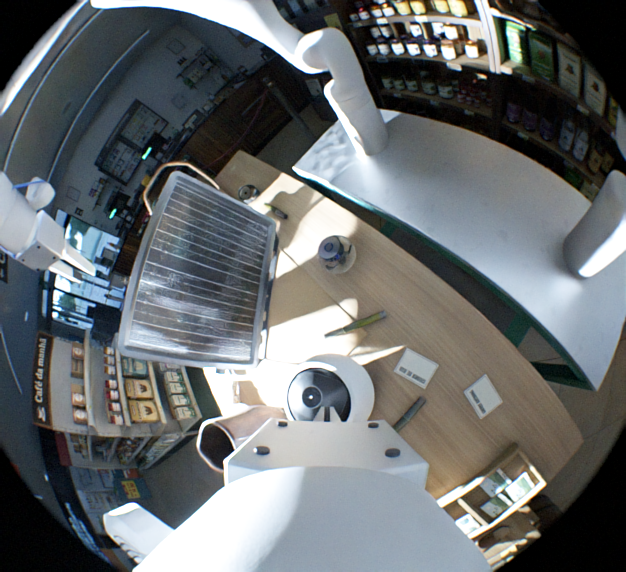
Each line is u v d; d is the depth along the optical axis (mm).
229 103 2008
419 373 312
